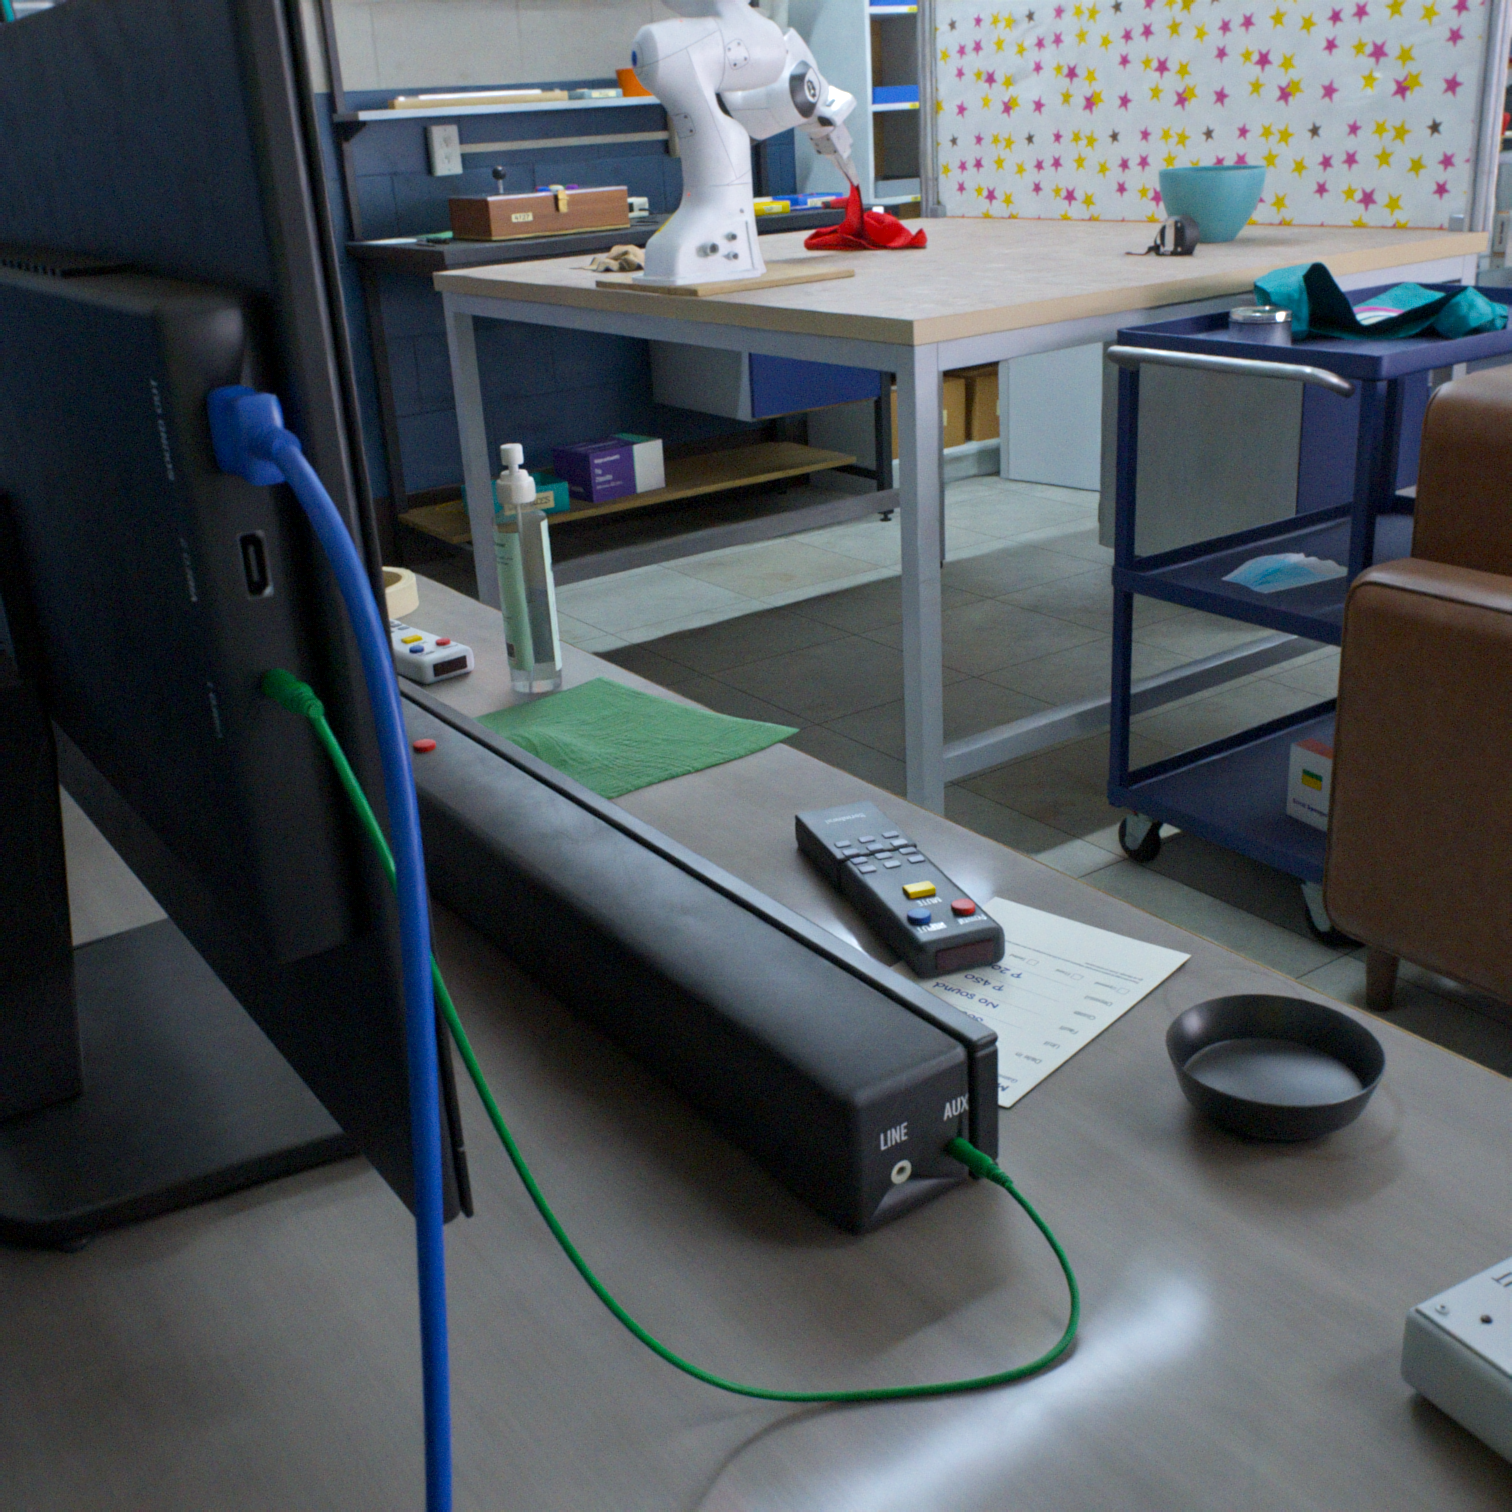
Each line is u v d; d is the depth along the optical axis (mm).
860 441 4873
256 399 364
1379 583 1868
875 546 4383
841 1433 489
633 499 4351
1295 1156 602
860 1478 472
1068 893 808
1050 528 4457
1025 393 4904
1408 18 2810
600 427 4678
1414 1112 623
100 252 494
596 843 745
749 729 1042
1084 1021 695
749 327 2420
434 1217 357
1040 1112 637
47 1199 595
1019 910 792
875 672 3419
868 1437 487
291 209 371
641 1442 490
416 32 4087
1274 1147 607
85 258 487
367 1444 495
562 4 4279
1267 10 3024
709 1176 610
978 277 2552
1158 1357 511
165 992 735
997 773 2875
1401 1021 2054
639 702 1102
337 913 435
